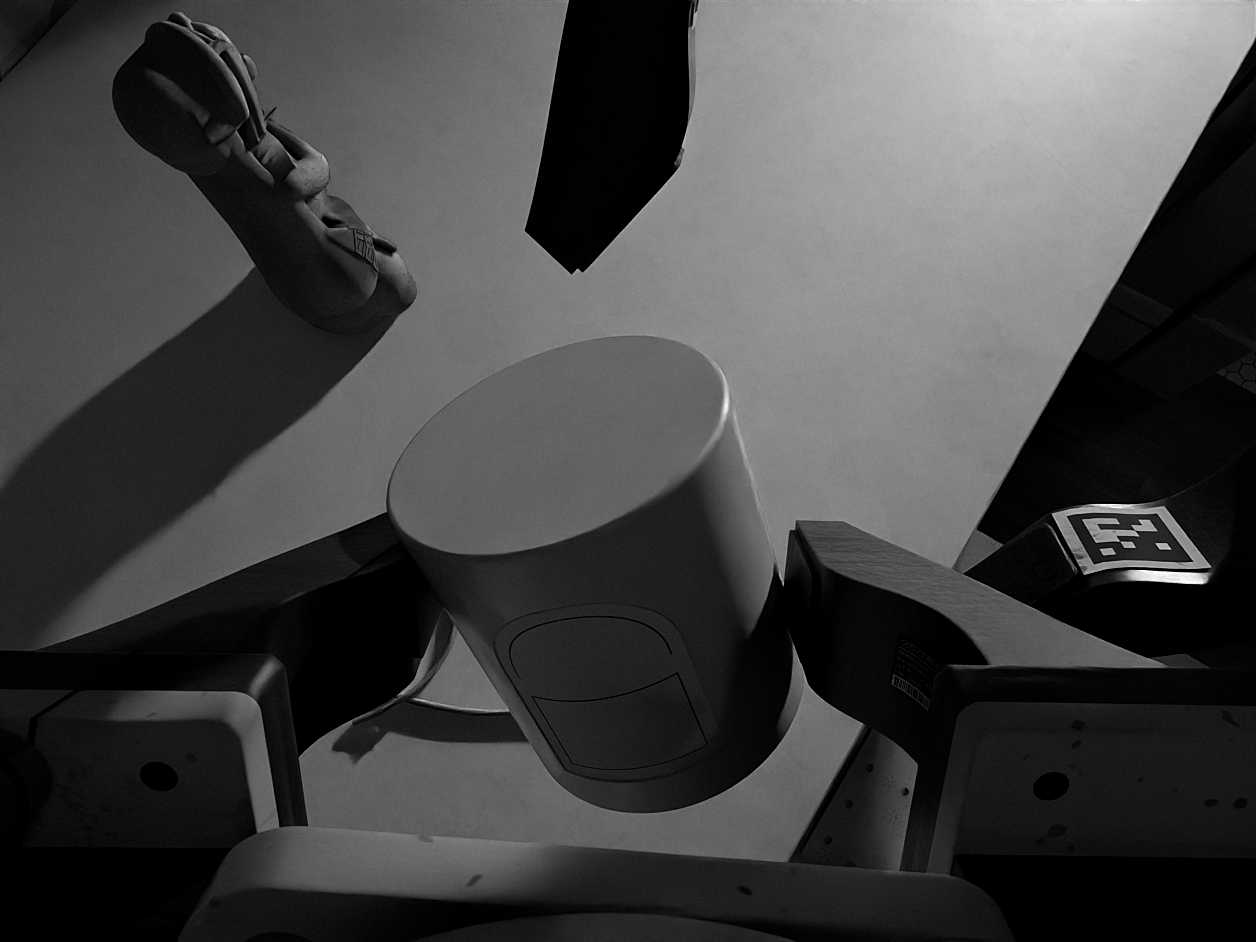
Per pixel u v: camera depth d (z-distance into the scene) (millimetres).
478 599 115
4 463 515
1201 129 549
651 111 99
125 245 549
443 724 472
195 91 348
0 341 535
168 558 499
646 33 95
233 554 498
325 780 466
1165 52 564
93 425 520
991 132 553
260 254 444
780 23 577
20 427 521
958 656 106
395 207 551
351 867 53
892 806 720
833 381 514
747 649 131
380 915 51
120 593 494
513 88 570
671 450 115
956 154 550
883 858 710
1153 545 132
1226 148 976
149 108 344
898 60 568
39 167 565
